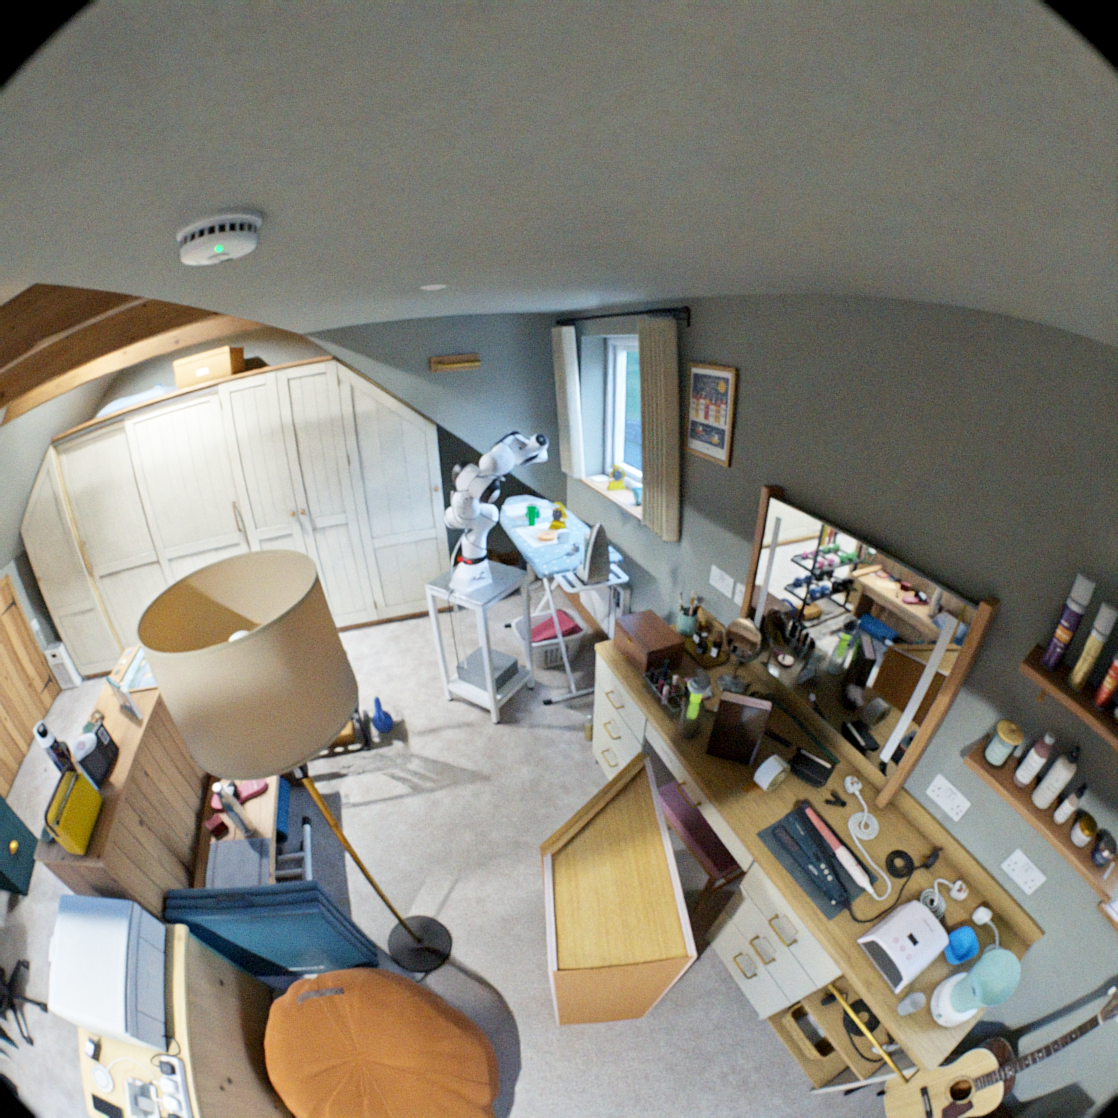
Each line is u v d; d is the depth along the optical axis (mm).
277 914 962
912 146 194
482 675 2531
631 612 2754
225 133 175
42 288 386
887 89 131
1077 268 221
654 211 568
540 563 2280
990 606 768
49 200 101
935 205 288
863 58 108
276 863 1481
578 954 765
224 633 820
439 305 1908
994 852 758
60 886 1013
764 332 1351
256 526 2693
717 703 1599
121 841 807
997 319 621
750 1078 869
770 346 1346
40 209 101
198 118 136
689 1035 1072
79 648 2346
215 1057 532
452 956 1373
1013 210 203
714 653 1796
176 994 597
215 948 953
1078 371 472
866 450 1110
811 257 699
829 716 1326
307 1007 817
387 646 3165
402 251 772
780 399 1375
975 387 743
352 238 609
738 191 433
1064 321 423
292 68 129
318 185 353
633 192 487
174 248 373
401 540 3145
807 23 95
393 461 2889
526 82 213
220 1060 540
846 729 1258
